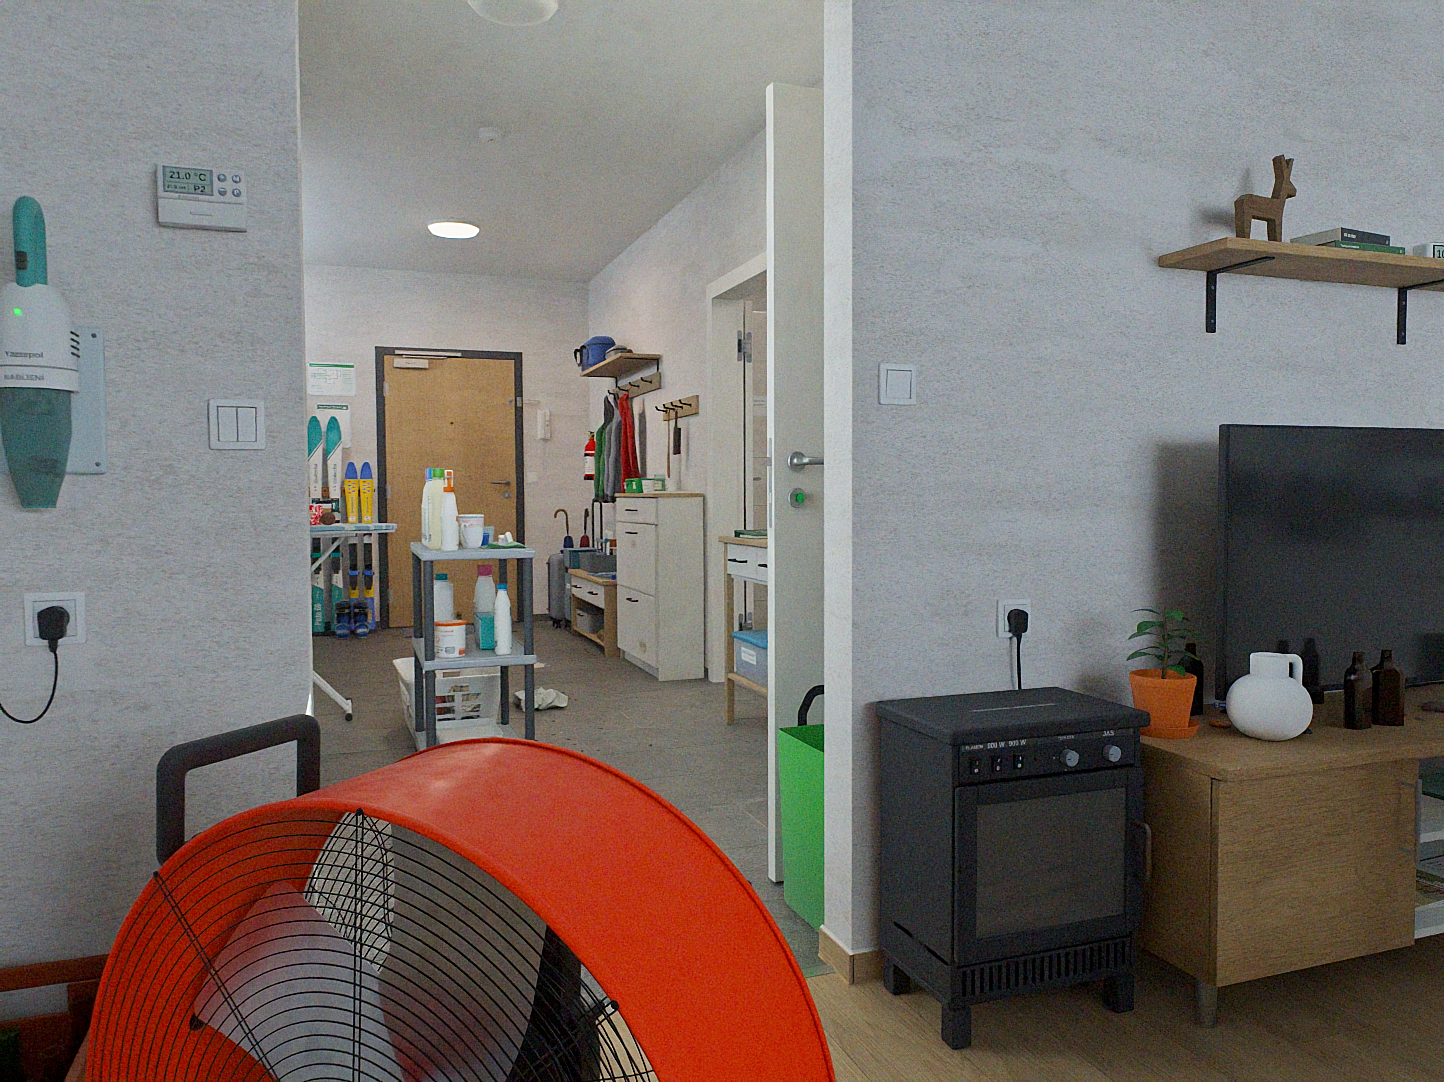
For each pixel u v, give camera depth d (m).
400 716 4.536
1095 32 2.173
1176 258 2.200
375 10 3.423
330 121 4.442
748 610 5.419
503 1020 0.885
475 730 3.818
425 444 7.497
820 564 2.582
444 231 6.099
